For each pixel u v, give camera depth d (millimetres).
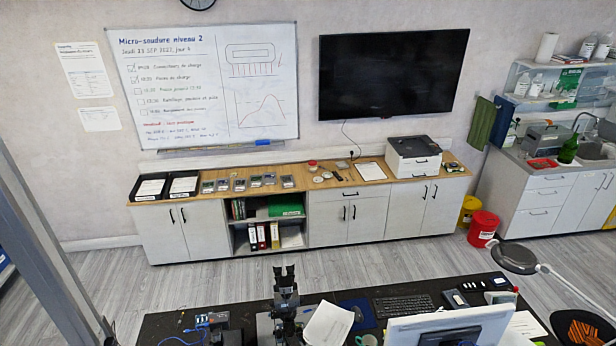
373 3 2568
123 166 3009
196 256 3132
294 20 2558
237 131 2962
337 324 1845
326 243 3264
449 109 3039
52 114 2689
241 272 3119
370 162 3207
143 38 2476
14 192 1044
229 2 2437
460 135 3308
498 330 1468
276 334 1615
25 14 2313
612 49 2939
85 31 2414
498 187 3291
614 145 3131
